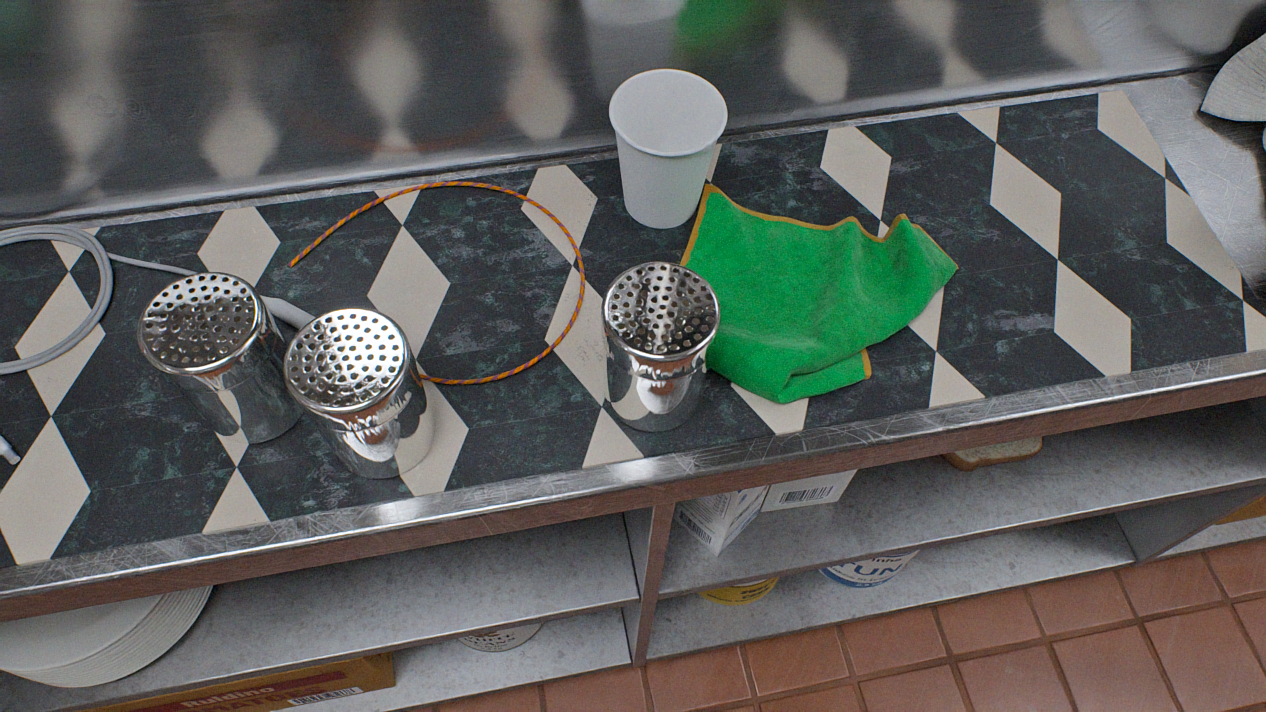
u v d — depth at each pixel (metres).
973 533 0.983
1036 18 0.682
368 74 0.605
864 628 1.438
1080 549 1.327
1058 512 0.996
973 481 1.012
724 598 1.241
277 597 0.930
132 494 0.557
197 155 0.637
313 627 0.916
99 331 0.614
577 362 0.611
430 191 0.681
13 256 0.643
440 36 0.590
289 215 0.667
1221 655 1.429
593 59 0.632
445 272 0.645
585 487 0.570
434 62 0.607
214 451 0.573
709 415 0.594
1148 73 0.763
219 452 0.573
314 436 0.580
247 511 0.554
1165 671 1.416
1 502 0.553
